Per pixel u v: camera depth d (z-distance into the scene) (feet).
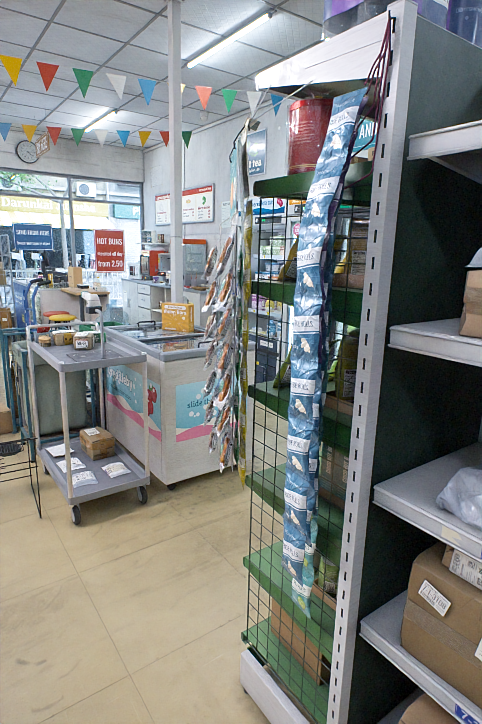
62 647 5.395
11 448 8.404
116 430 10.607
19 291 22.196
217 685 4.967
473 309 2.580
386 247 2.826
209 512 8.237
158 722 4.566
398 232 2.914
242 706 4.745
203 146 20.990
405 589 3.942
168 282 22.860
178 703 4.761
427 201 3.020
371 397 3.050
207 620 5.836
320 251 2.772
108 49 12.910
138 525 7.803
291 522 3.343
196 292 19.706
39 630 5.626
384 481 3.300
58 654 5.301
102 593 6.251
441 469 3.505
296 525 3.298
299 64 3.323
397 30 2.549
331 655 3.809
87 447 9.089
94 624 5.734
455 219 3.247
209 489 9.027
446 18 3.376
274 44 12.368
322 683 4.394
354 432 3.163
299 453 3.125
